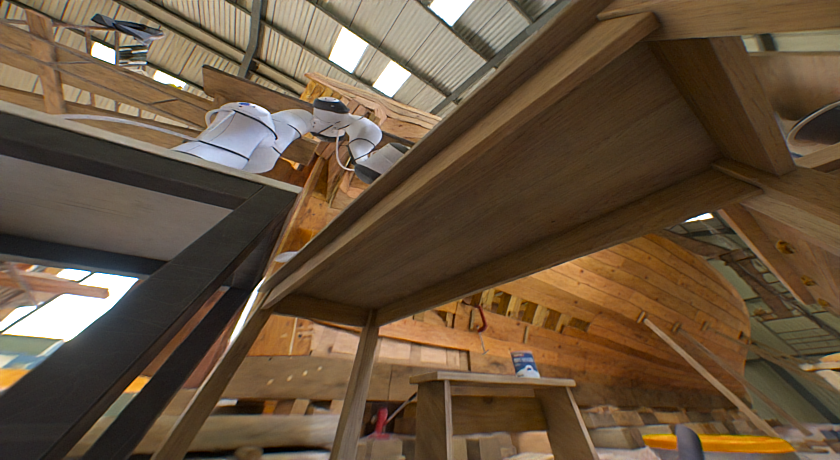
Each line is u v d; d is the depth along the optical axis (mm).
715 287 4966
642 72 297
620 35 207
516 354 931
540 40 271
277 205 278
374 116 3508
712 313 4811
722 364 3747
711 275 5012
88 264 386
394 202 388
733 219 698
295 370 1781
